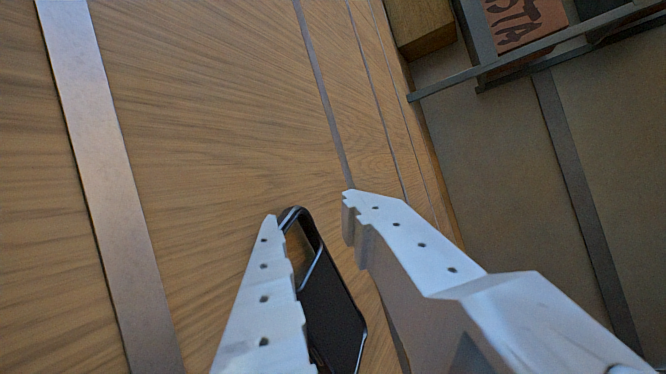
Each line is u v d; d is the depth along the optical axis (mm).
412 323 72
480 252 1507
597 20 921
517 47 1061
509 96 1401
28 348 113
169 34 215
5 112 126
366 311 366
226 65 261
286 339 58
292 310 64
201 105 223
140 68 187
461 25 1304
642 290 1269
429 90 1135
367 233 89
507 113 1410
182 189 189
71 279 130
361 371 317
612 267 1283
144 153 174
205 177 208
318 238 282
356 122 536
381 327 391
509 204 1438
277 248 81
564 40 963
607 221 1298
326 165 381
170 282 167
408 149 905
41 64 142
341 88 515
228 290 199
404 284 72
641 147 1226
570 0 1282
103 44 171
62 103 144
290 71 365
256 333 59
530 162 1389
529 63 1343
